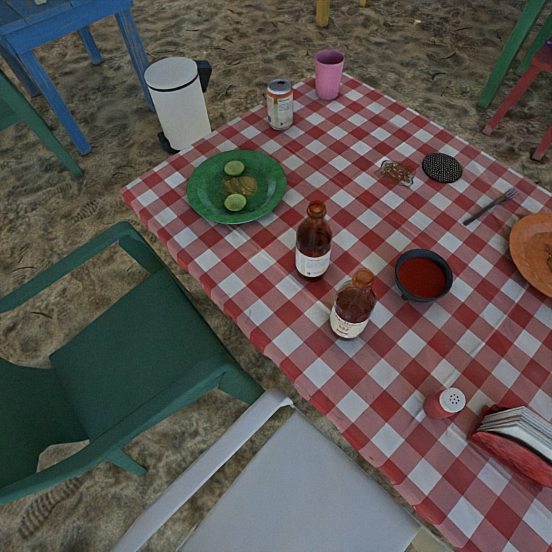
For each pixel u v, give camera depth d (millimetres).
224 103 2185
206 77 1734
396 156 880
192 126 1843
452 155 878
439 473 542
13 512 1161
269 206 794
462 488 529
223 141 927
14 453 689
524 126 2018
